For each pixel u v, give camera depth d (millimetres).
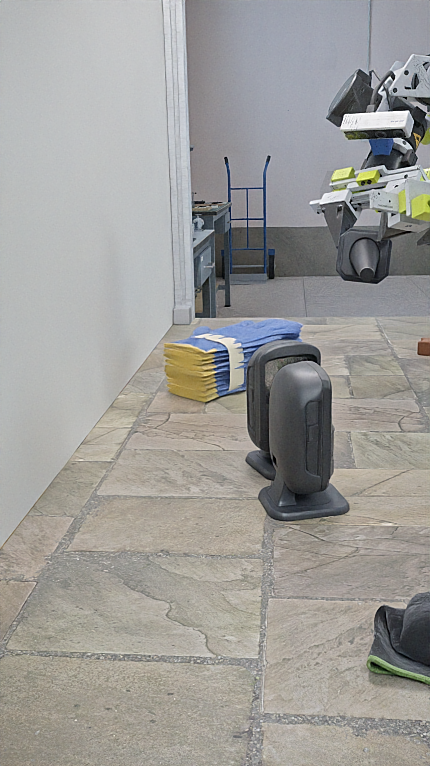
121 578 629
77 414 924
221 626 560
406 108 1036
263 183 6935
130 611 582
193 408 1068
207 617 571
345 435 947
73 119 900
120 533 707
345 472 833
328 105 6946
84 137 947
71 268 896
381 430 961
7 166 694
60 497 788
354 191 1026
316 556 656
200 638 546
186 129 1558
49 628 562
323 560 650
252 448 911
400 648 507
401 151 1007
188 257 1632
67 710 476
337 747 441
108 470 855
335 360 1309
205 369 1069
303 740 447
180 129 1557
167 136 1561
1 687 499
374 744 442
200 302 5081
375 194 796
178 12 1494
